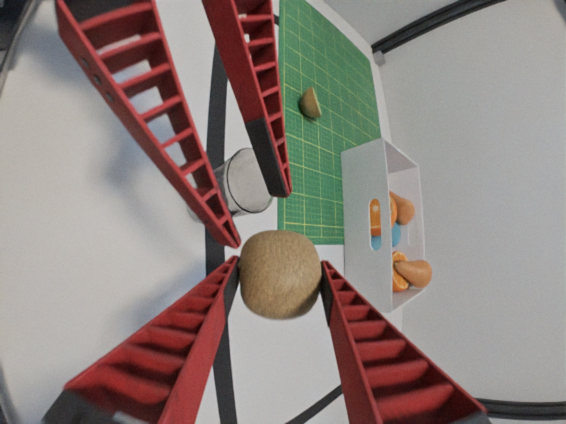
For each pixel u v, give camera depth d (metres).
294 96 0.457
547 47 0.301
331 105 0.543
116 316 0.220
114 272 0.227
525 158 0.423
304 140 0.463
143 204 0.260
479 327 0.515
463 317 0.562
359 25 0.705
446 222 0.633
